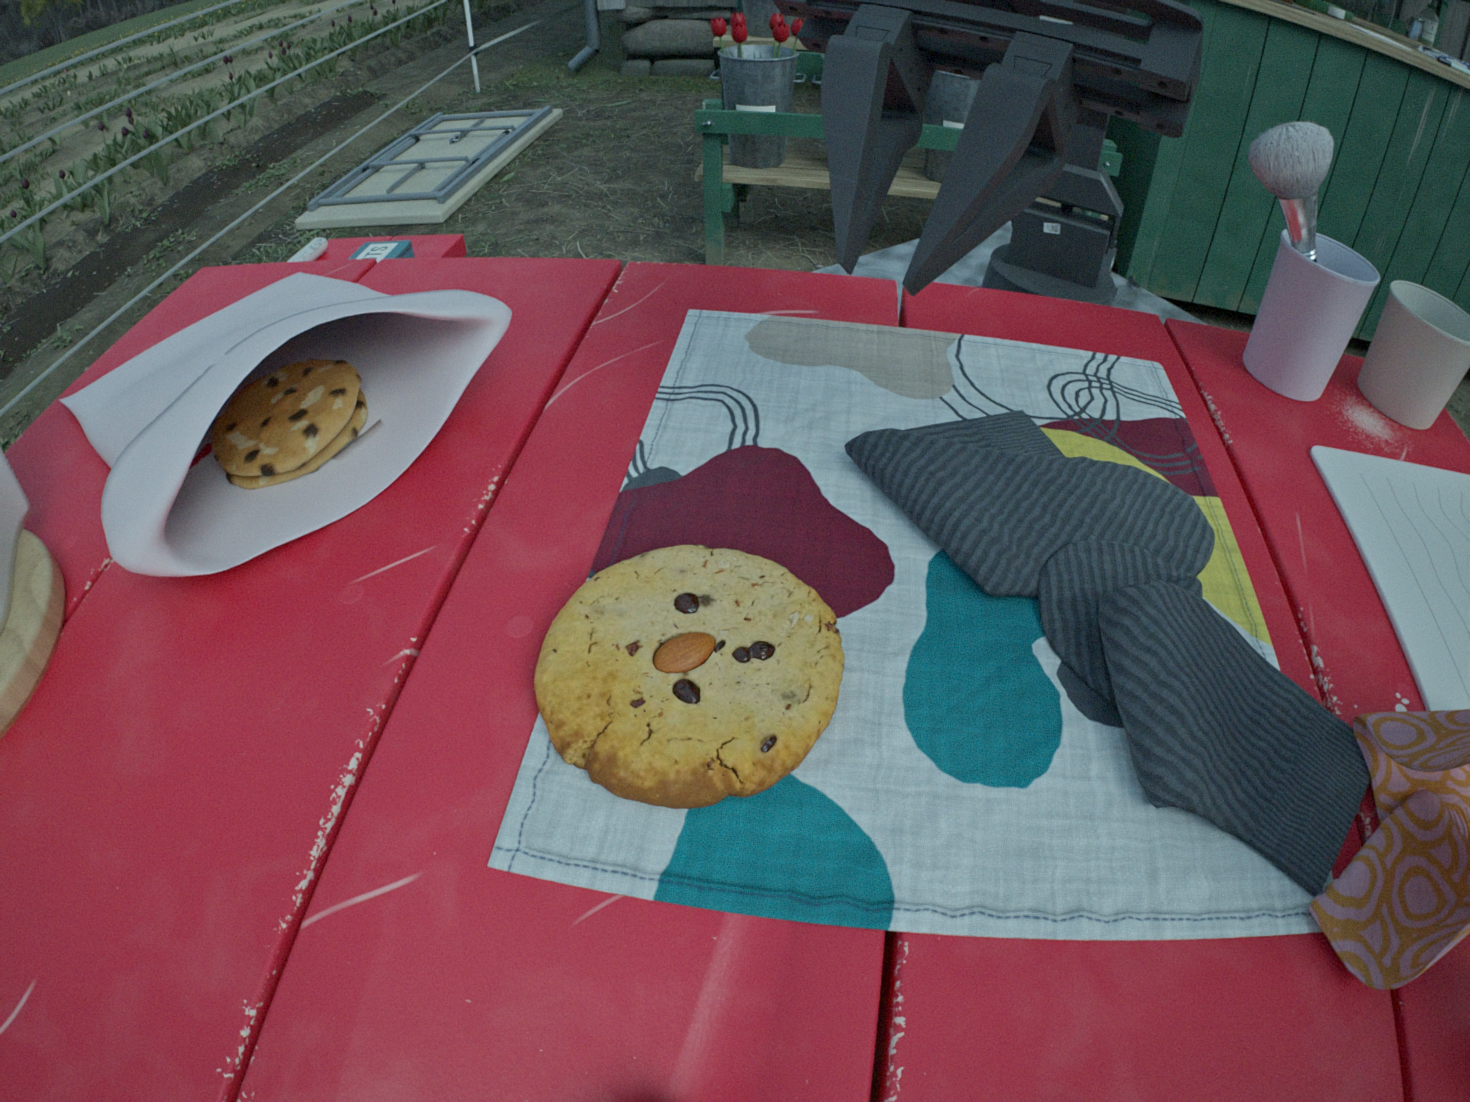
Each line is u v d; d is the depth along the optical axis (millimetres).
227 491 336
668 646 256
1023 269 689
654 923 208
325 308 317
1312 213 331
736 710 241
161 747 241
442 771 241
